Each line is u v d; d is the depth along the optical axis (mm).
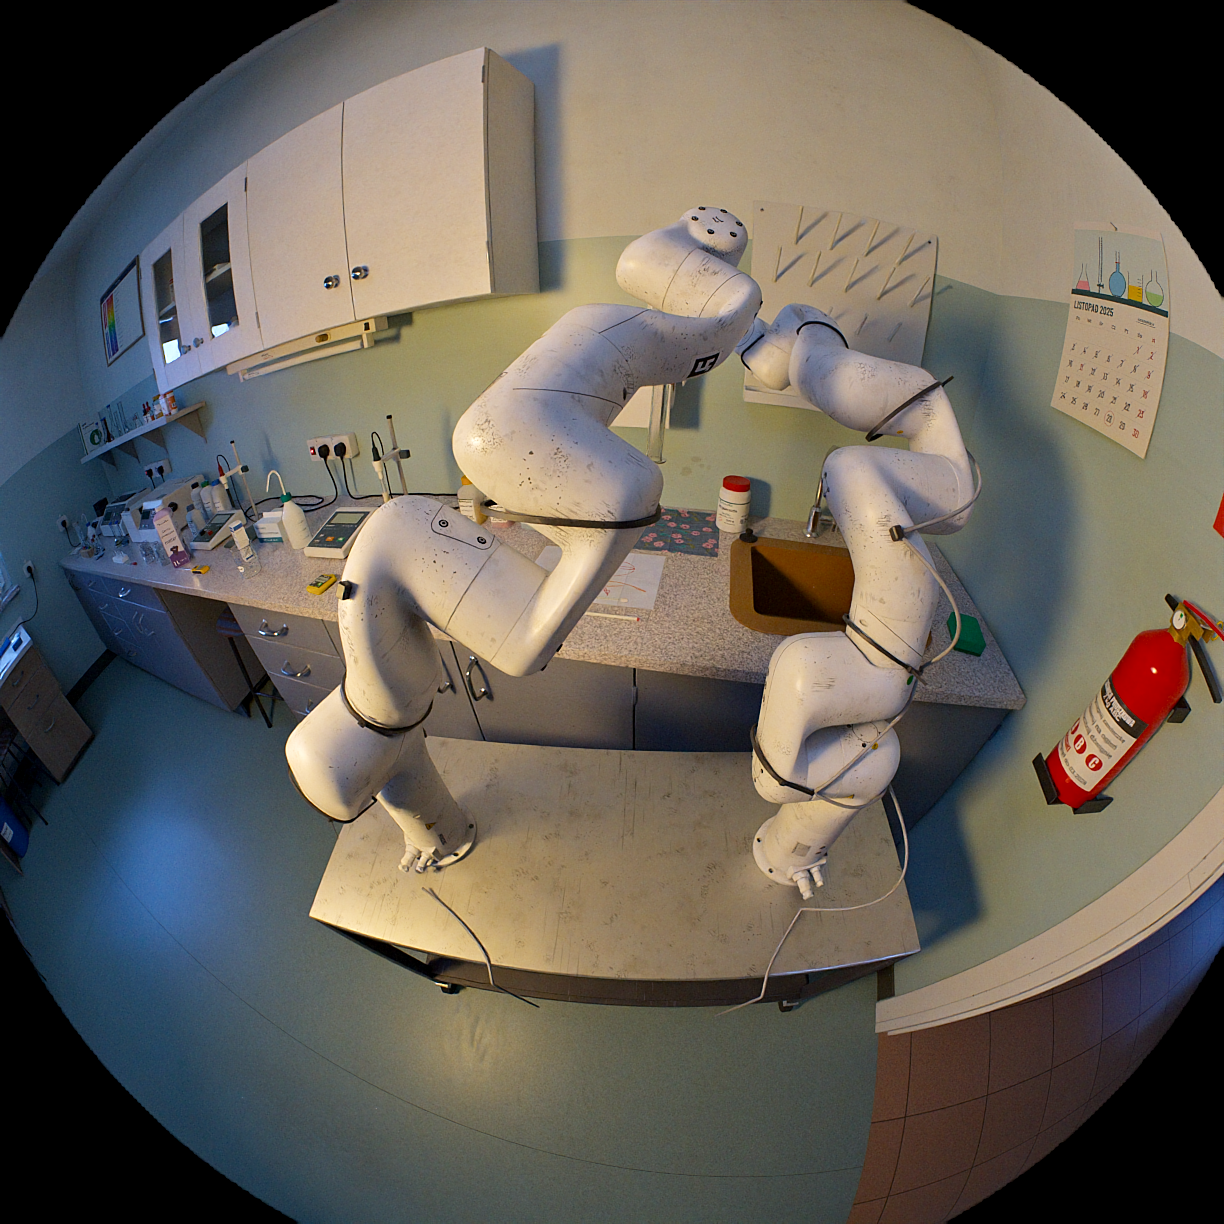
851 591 1126
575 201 818
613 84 591
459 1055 829
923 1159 435
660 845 669
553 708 987
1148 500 377
